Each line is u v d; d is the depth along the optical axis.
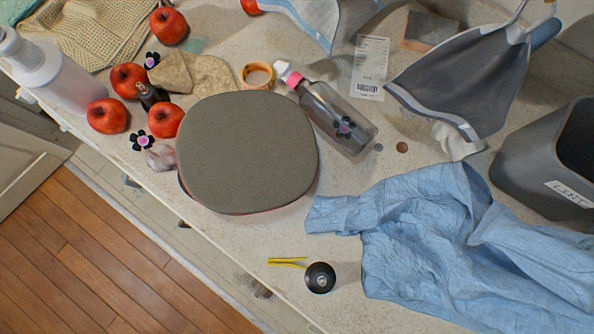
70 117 0.695
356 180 0.666
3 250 1.501
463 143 0.671
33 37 0.738
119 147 0.680
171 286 1.469
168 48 0.731
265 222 0.647
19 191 1.480
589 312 0.388
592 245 0.427
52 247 1.505
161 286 1.469
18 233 1.518
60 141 1.616
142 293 1.462
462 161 0.576
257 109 0.598
